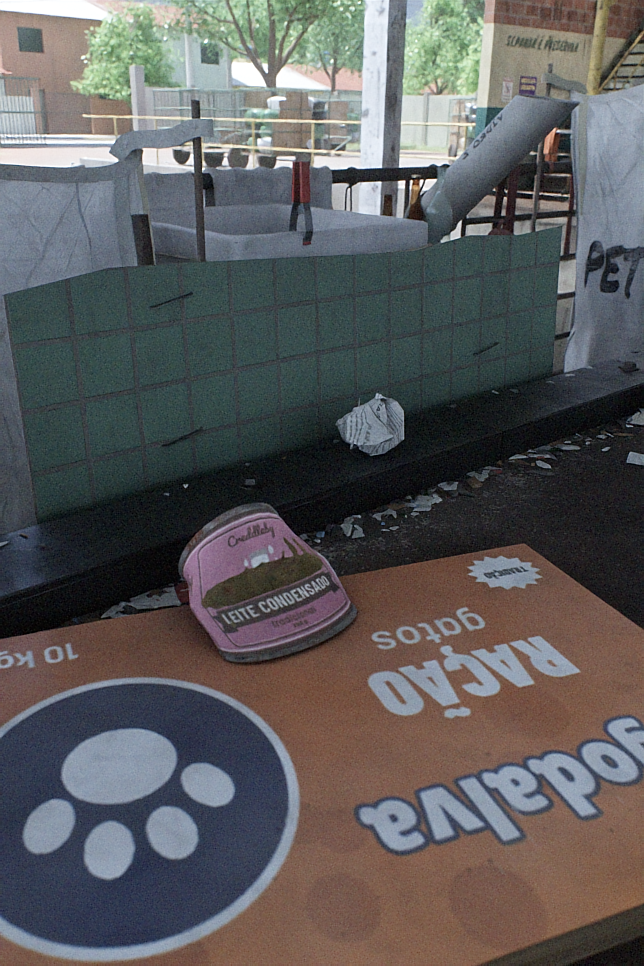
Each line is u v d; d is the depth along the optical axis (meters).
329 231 1.828
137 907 0.357
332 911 0.357
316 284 0.827
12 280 1.531
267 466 0.774
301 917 0.354
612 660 0.526
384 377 0.920
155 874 0.373
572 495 0.815
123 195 1.624
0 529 1.640
